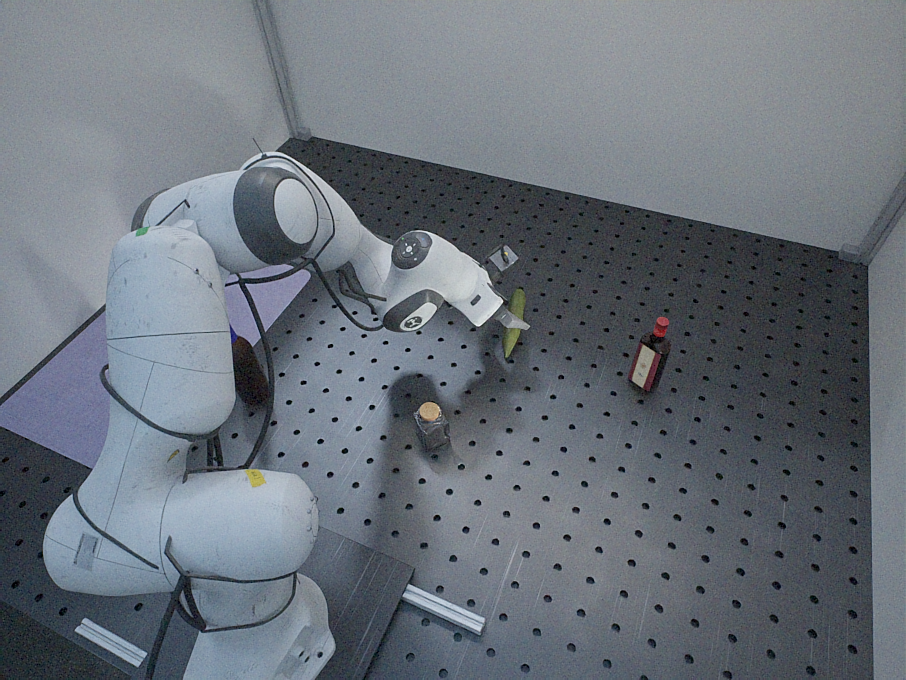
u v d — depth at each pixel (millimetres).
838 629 832
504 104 1409
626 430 1054
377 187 1559
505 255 1043
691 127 1269
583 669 811
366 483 1004
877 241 1255
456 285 983
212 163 1484
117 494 531
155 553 531
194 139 1410
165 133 1329
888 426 972
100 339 1237
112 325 539
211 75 1403
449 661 823
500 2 1242
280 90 1623
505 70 1346
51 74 1067
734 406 1078
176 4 1262
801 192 1274
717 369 1134
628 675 804
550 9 1212
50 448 1068
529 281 1309
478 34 1311
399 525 954
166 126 1326
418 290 950
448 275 950
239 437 1073
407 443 1052
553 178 1503
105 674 1651
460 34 1328
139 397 530
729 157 1282
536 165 1496
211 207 595
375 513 969
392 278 945
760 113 1192
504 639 839
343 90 1571
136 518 535
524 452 1032
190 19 1305
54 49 1060
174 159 1373
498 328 1222
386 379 1146
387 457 1035
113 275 542
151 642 853
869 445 1017
